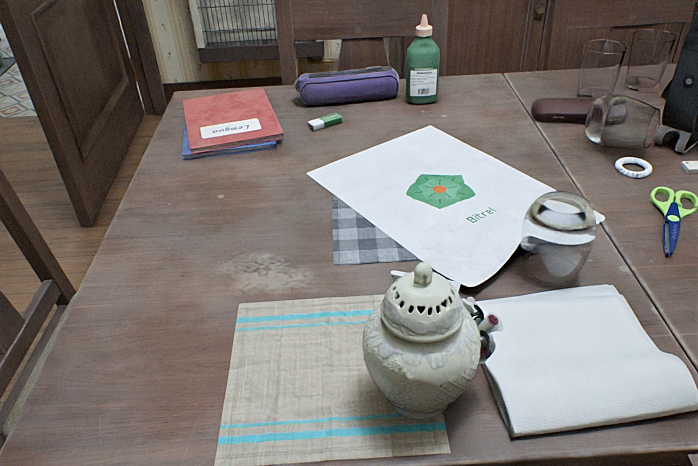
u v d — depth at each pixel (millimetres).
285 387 608
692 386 557
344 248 790
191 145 998
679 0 1269
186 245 811
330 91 1131
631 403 554
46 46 1933
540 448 542
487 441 550
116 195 2353
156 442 563
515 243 773
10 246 2107
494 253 764
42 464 549
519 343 639
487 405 582
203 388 613
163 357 649
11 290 1914
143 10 2630
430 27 1065
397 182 915
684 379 560
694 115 907
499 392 592
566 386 568
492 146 999
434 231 810
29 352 1693
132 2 2605
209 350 655
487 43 2283
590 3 1261
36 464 550
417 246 785
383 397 594
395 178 925
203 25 2598
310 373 622
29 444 567
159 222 858
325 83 1127
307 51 2640
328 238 811
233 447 555
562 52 1304
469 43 2280
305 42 2618
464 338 517
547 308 679
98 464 547
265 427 571
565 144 995
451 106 1131
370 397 594
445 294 499
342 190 903
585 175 914
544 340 640
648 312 675
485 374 613
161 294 732
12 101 3150
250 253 791
